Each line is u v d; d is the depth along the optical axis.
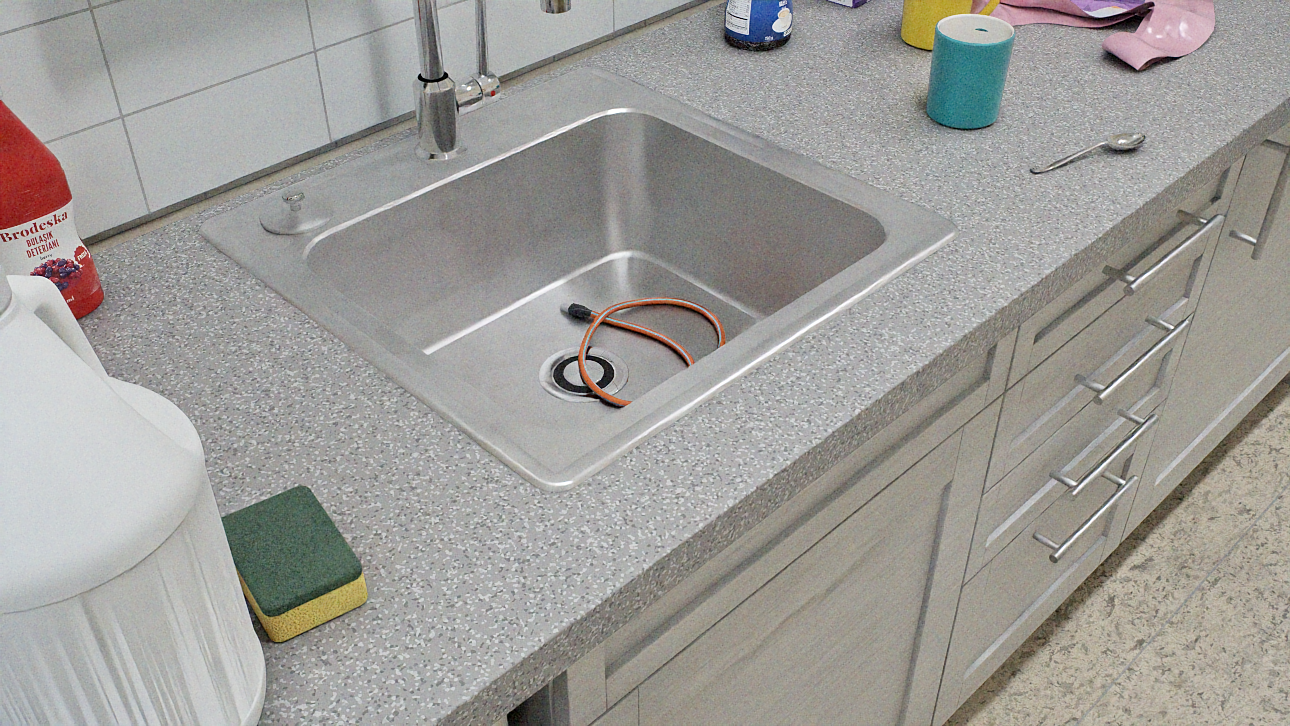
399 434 0.918
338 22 1.221
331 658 0.754
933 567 1.331
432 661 0.752
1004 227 1.143
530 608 0.785
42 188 0.964
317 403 0.947
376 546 0.828
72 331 0.608
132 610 0.582
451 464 0.892
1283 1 1.567
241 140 1.202
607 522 0.844
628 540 0.831
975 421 1.224
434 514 0.852
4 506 0.534
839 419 0.928
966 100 1.273
